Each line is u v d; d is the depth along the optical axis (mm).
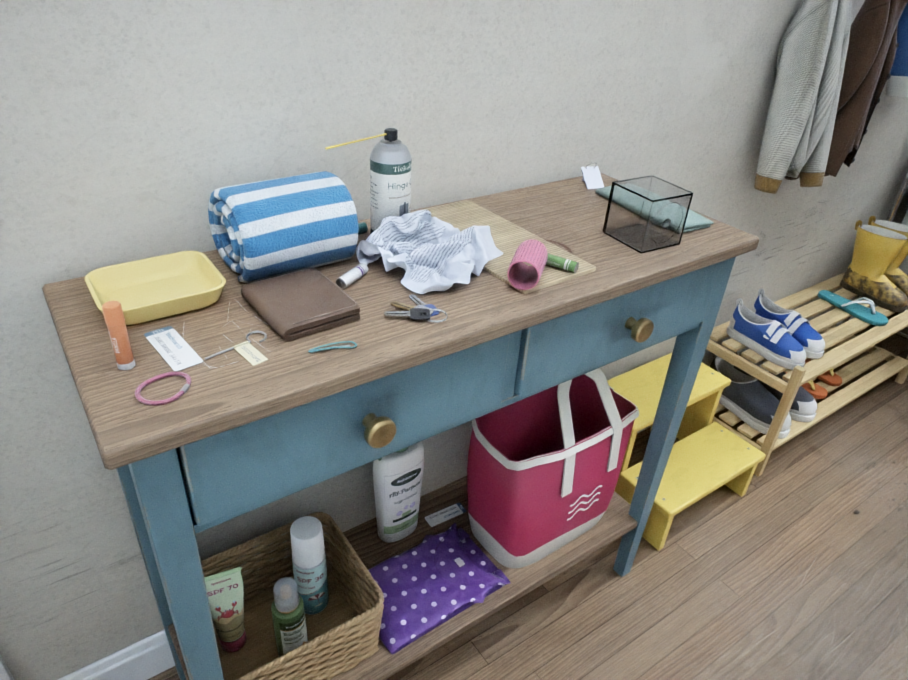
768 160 1409
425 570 1147
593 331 857
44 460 862
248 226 718
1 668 956
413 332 696
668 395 1129
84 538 954
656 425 1173
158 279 754
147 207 785
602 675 1201
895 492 1644
